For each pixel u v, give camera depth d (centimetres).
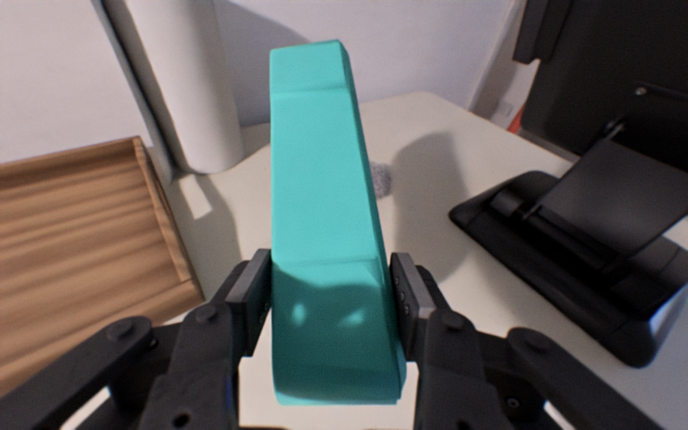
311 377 8.4
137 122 41.3
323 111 13.1
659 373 23.7
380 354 8.7
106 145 36.7
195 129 33.7
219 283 26.8
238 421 6.4
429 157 46.6
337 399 8.5
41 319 22.4
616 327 24.1
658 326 24.0
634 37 23.3
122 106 39.0
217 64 31.4
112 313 23.2
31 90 33.0
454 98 83.0
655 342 23.3
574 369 5.7
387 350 8.7
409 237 33.0
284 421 19.4
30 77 32.3
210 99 32.4
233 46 41.8
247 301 7.8
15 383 18.2
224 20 39.0
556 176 45.3
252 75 46.1
